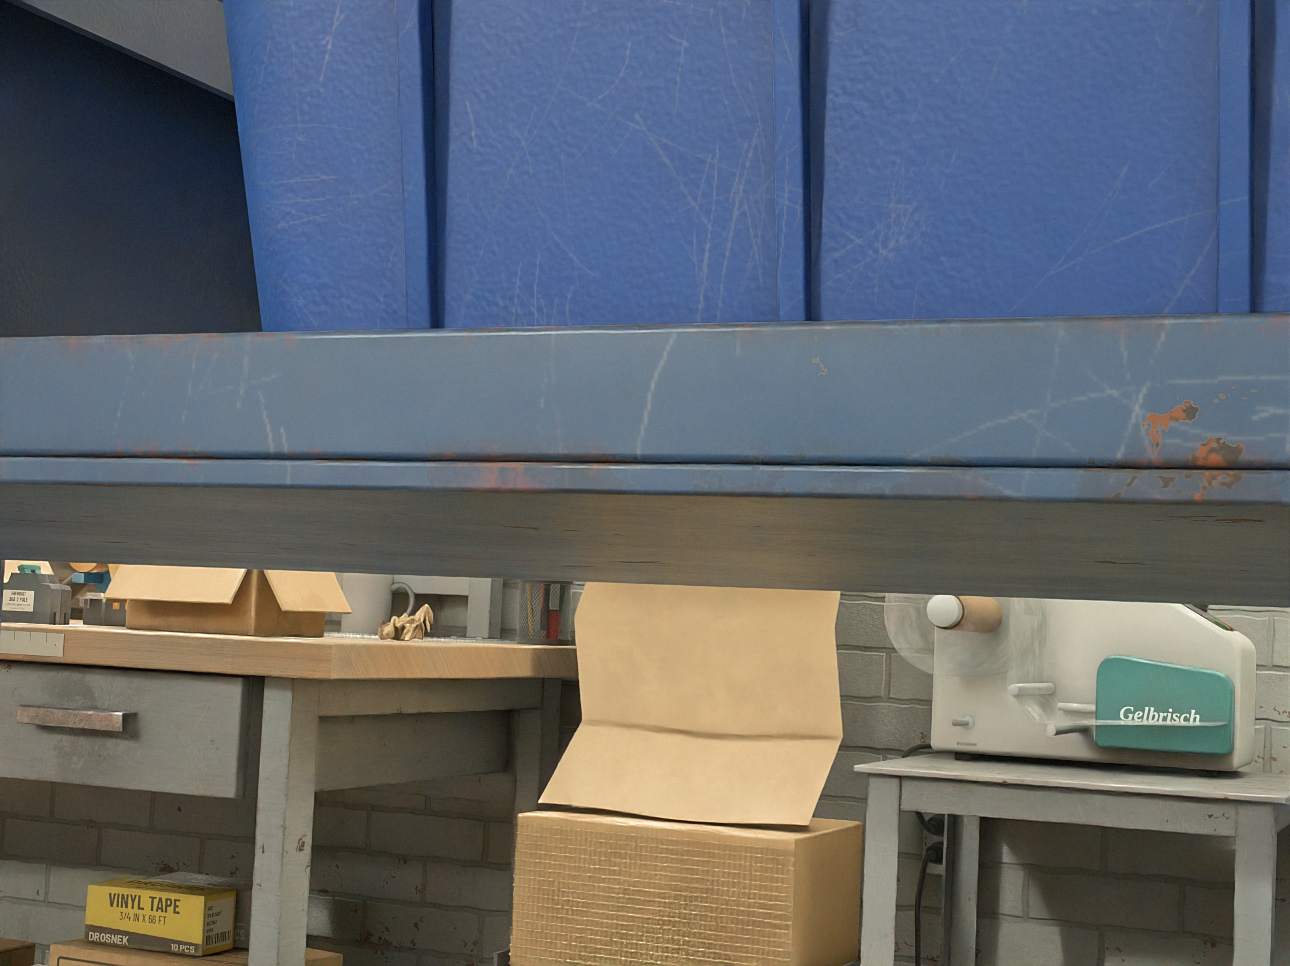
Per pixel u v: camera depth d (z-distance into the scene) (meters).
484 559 0.675
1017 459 0.283
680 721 2.653
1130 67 0.355
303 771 2.353
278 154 0.429
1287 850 2.556
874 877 2.354
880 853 2.354
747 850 2.410
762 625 2.578
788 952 2.378
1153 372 0.276
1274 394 0.269
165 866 3.314
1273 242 0.347
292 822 2.332
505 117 0.406
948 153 0.369
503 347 0.317
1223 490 0.271
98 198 0.565
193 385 0.341
